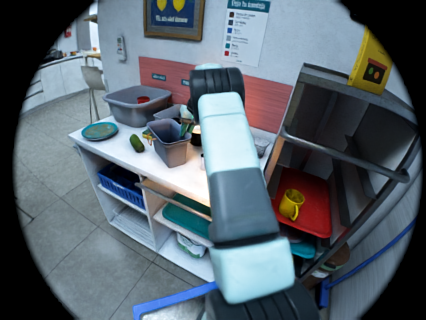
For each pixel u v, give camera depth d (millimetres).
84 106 3377
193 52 986
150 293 1128
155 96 1198
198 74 295
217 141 251
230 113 274
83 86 3883
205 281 1241
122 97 1105
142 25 1011
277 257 189
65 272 1113
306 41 745
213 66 388
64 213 1491
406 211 798
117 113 996
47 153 2108
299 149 1031
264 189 223
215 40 905
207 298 205
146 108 974
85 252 1263
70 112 3113
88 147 853
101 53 1251
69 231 1368
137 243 1396
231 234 194
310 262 738
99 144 853
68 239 1313
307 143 425
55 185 1723
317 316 167
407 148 388
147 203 940
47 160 2004
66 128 2644
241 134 258
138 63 1171
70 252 1238
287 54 808
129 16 1007
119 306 1031
